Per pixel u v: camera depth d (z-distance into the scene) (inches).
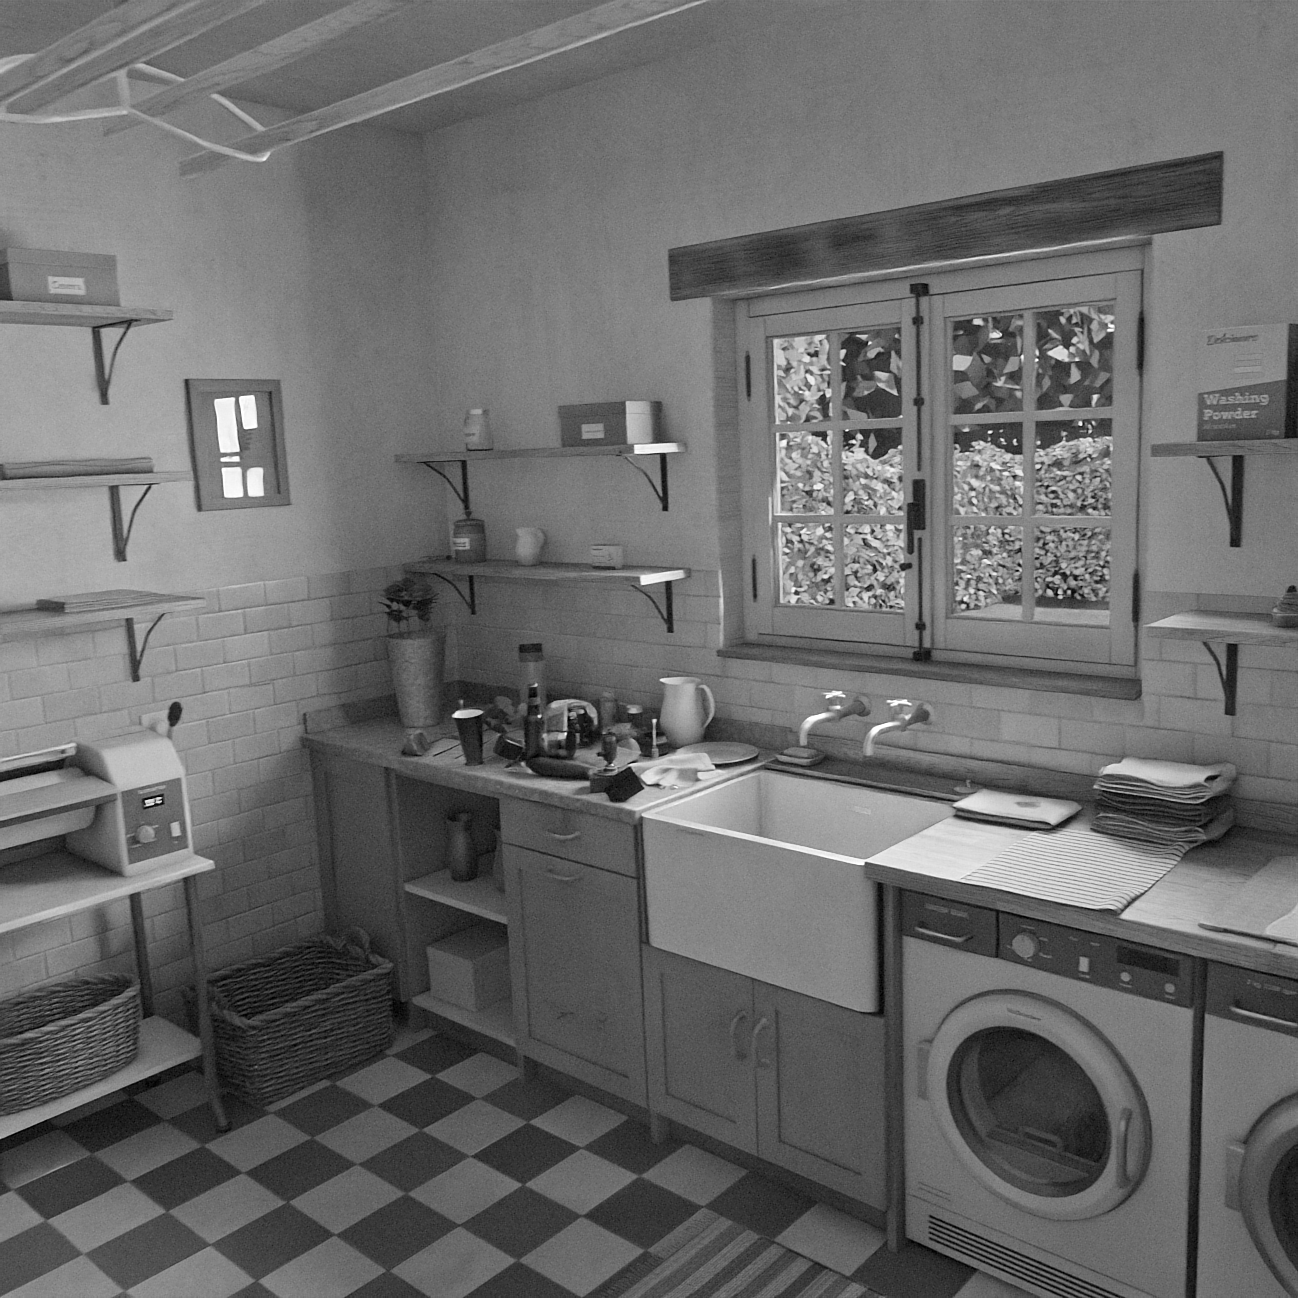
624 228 141.09
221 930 148.20
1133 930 85.96
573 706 141.90
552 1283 104.40
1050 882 93.34
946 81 113.18
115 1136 130.17
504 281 155.33
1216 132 98.90
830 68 120.81
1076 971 92.63
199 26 61.90
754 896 109.03
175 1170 123.44
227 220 142.33
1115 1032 91.53
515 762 133.05
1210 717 105.72
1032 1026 94.07
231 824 148.16
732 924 111.28
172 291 138.09
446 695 170.20
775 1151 112.82
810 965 106.04
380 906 150.23
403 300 161.30
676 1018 119.24
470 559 158.76
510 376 157.13
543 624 159.61
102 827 123.75
